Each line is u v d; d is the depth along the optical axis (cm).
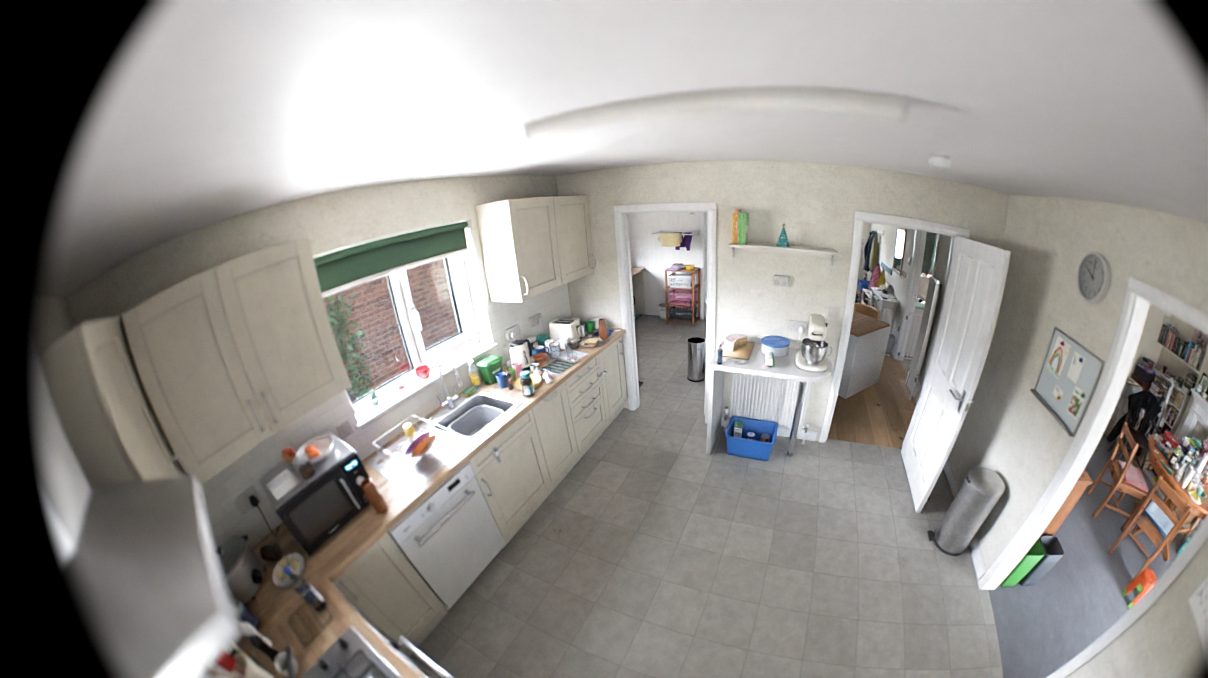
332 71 31.1
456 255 231.2
